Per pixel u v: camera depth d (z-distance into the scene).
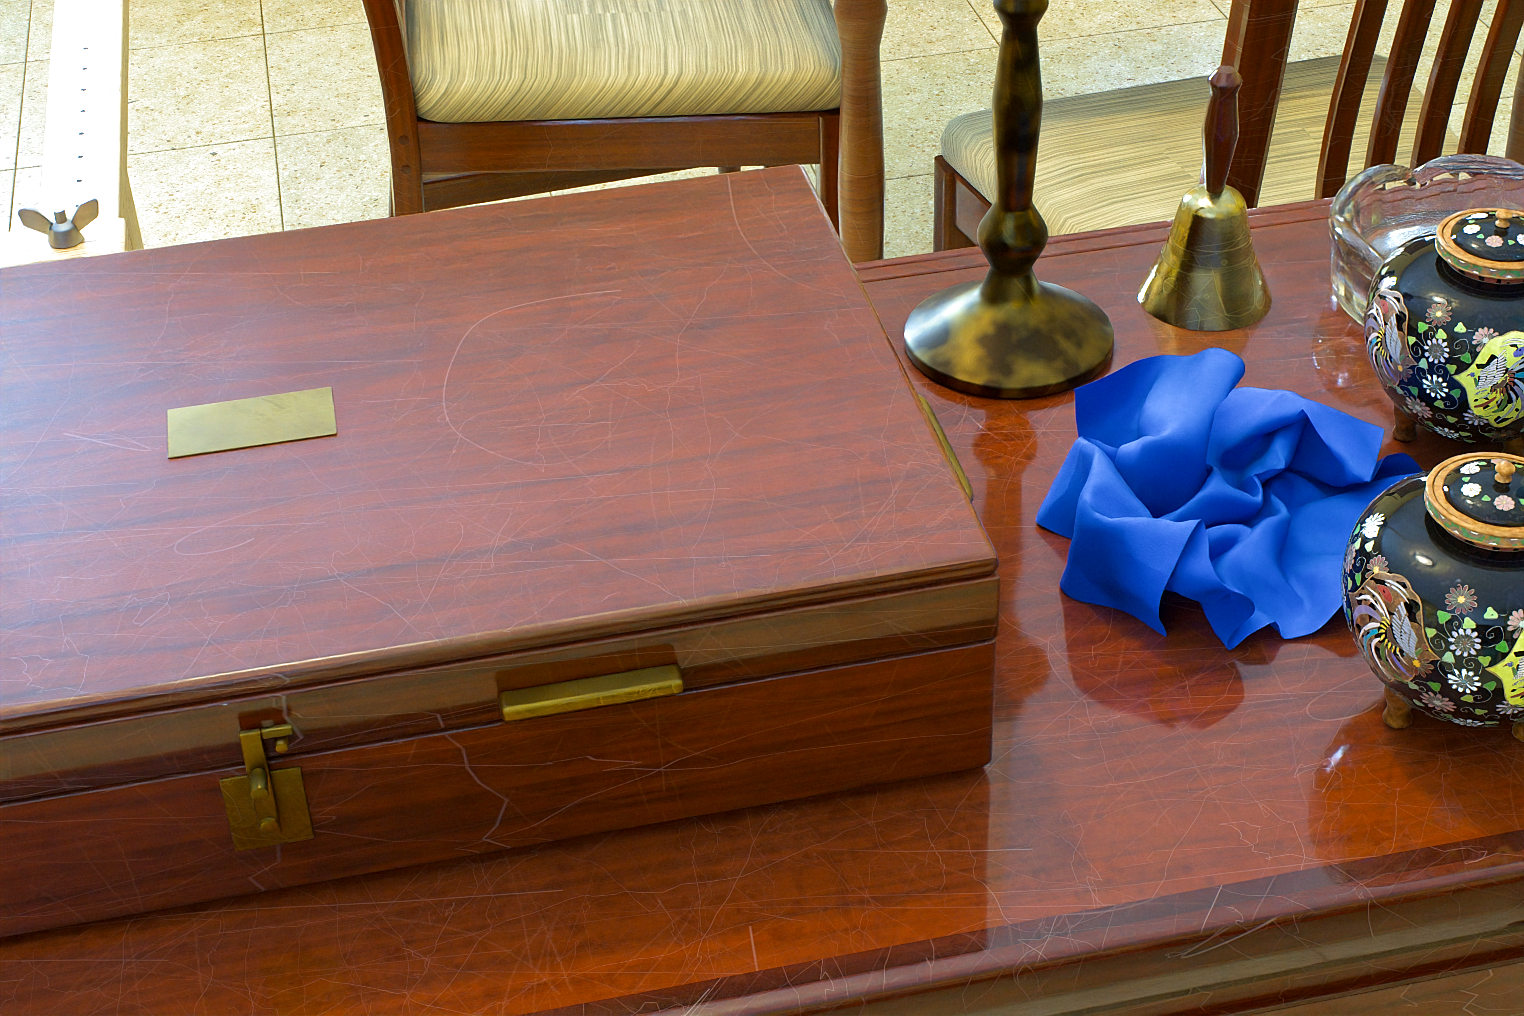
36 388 0.866
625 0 2.209
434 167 2.139
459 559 0.772
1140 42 3.205
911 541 0.772
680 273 0.920
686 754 0.785
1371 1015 0.829
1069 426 0.998
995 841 0.796
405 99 2.092
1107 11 3.291
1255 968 0.775
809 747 0.795
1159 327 1.061
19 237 1.204
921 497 0.792
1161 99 2.010
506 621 0.744
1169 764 0.824
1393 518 0.801
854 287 0.907
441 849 0.786
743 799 0.802
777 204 0.963
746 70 2.093
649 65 2.104
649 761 0.783
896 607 0.767
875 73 1.940
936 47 3.214
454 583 0.761
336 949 0.765
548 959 0.758
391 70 2.074
